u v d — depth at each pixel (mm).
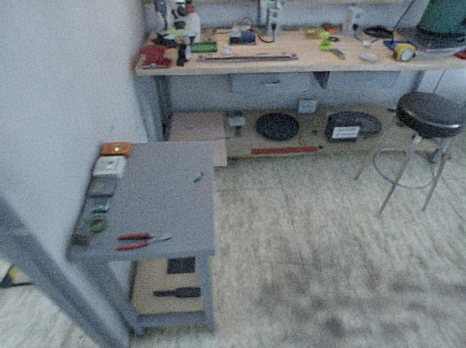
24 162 739
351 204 2181
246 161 2514
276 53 1927
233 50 1956
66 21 986
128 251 929
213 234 977
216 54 1906
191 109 2755
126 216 1027
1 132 665
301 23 2304
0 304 1638
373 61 1854
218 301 1660
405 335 1529
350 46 2037
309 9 2236
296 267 1815
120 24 1595
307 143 2409
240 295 1686
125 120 1638
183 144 1318
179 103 2703
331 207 2159
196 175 1177
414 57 1883
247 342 1506
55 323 1554
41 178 812
